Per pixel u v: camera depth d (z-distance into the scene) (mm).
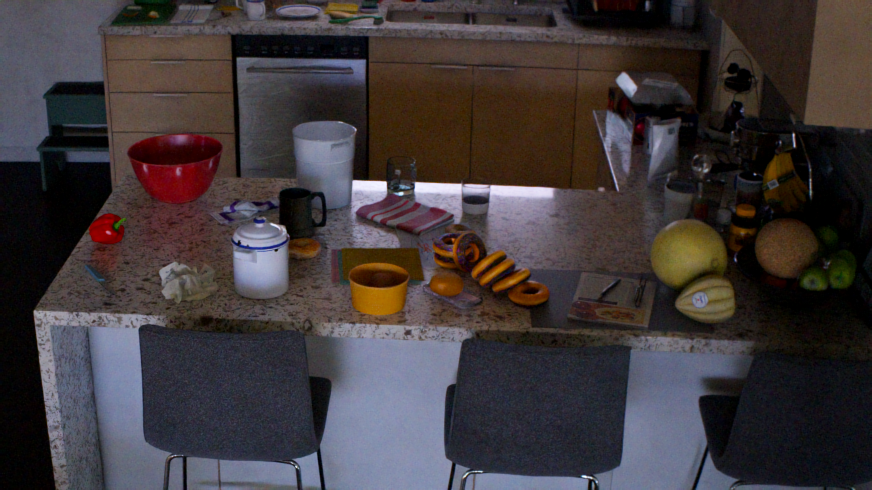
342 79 5797
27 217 6212
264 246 3167
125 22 5854
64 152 6784
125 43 5892
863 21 2626
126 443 3764
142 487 3831
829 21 2644
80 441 3582
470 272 3321
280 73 5835
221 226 3665
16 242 5945
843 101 2724
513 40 5567
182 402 3012
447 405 3226
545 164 5818
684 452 3460
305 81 5833
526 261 3379
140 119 6062
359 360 3500
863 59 2668
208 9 6003
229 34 5787
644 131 4149
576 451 2899
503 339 3052
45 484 4171
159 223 3705
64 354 3392
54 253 5812
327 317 3137
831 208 3529
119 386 3674
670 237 3101
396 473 3654
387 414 3566
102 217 3561
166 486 3230
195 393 2990
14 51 6644
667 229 3130
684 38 5417
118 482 3837
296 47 5758
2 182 6662
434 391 3506
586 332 3012
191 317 3172
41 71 6674
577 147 5750
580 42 5485
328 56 5756
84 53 6587
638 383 3385
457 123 5801
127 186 3981
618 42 5452
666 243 3105
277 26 5701
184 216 3743
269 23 5754
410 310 3152
